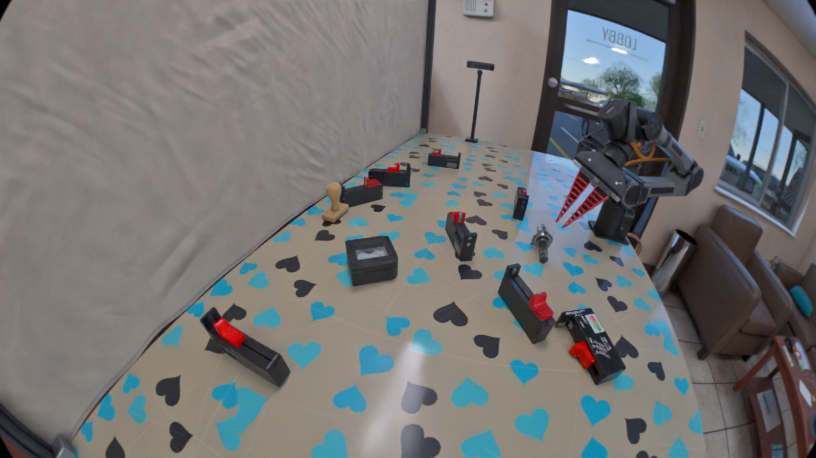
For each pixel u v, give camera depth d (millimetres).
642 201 462
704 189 1091
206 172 311
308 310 339
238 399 215
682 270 1274
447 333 321
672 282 1279
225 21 246
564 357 282
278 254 435
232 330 241
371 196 610
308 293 365
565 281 407
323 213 529
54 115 78
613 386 235
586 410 216
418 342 308
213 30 236
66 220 119
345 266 422
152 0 131
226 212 362
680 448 130
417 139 1165
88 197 147
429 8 951
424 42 1029
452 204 627
